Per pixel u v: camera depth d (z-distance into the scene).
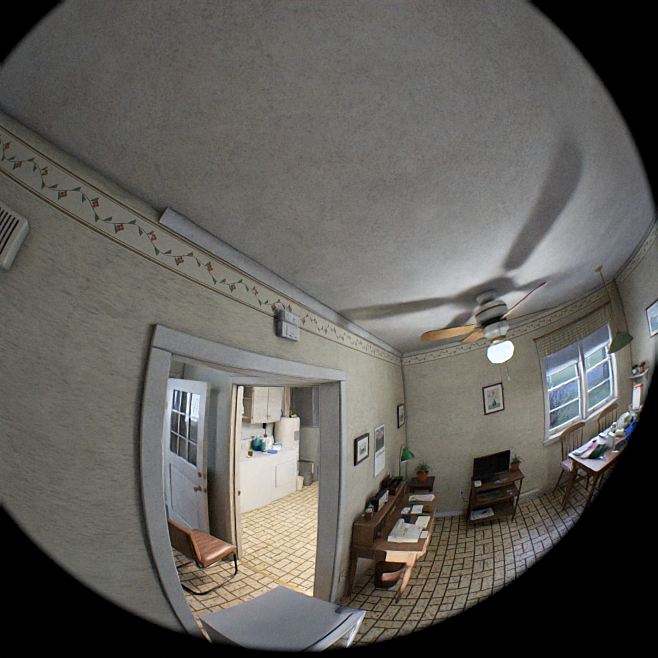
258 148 0.447
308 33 0.216
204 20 0.171
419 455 1.970
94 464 0.241
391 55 0.236
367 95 0.323
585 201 0.316
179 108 0.335
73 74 0.152
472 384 1.974
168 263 0.594
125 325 0.443
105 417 0.321
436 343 2.293
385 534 0.791
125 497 0.250
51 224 0.308
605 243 0.416
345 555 0.669
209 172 0.498
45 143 0.259
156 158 0.438
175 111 0.339
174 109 0.334
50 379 0.243
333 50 0.245
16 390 0.156
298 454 3.581
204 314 0.654
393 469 1.619
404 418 2.218
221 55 0.247
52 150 0.287
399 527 0.773
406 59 0.235
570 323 1.215
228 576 0.638
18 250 0.224
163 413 0.434
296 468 3.121
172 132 0.384
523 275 0.883
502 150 0.346
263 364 0.769
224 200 0.586
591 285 0.951
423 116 0.340
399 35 0.192
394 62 0.248
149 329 0.495
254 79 0.301
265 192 0.566
